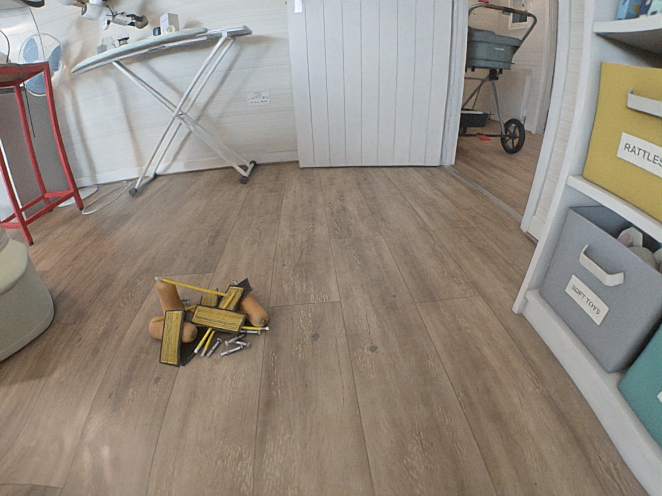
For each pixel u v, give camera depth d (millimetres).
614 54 382
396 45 1458
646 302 370
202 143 1893
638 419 357
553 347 609
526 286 678
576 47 677
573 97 756
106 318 754
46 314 703
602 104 411
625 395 396
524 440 450
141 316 765
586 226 501
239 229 1189
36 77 1192
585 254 510
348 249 1029
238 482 418
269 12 1500
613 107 389
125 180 1930
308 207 1347
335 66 1537
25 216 1408
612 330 445
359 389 575
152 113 1738
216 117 1812
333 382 592
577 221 523
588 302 504
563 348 576
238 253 1032
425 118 1672
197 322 686
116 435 466
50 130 1586
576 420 461
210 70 1542
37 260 1044
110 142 1792
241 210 1352
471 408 521
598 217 567
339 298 815
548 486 367
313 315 762
